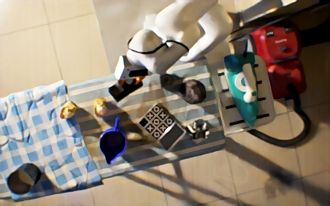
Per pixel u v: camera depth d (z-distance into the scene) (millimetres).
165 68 1233
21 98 1729
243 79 1703
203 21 1366
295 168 2754
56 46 2610
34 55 2605
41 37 2601
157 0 1785
